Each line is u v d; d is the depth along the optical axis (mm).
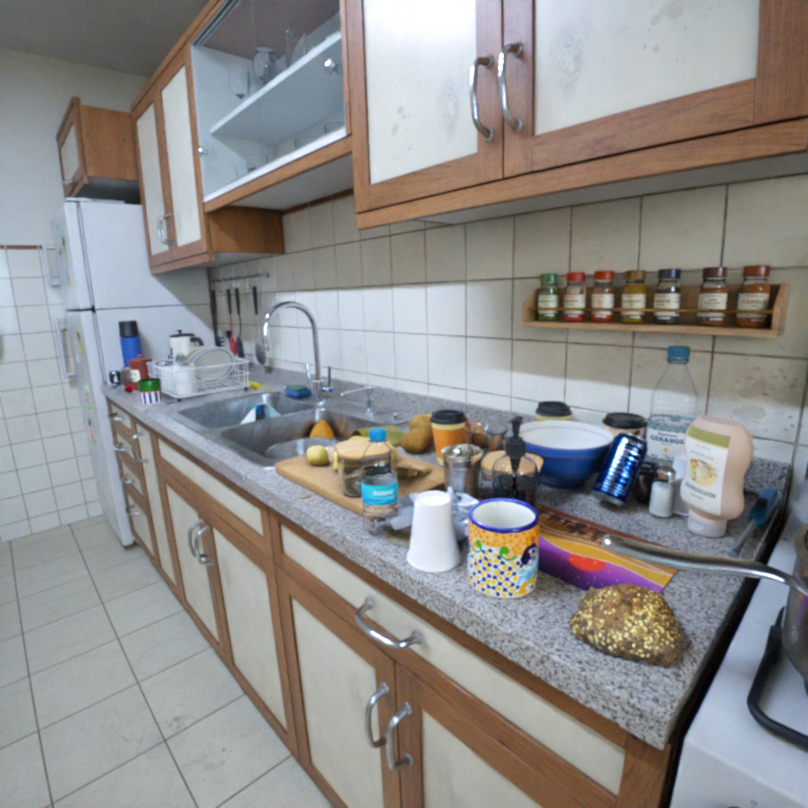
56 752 1267
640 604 479
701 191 810
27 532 2558
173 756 1270
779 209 731
